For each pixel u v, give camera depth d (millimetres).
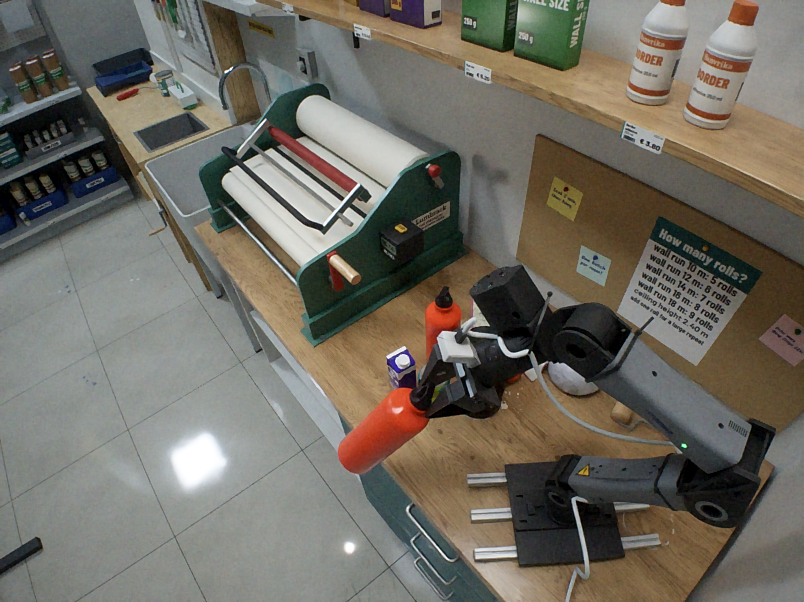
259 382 2132
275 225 1164
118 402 2078
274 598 1508
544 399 999
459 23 874
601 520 783
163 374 2182
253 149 1393
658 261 849
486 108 1016
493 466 902
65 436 1956
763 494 842
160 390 2118
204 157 2046
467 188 1218
